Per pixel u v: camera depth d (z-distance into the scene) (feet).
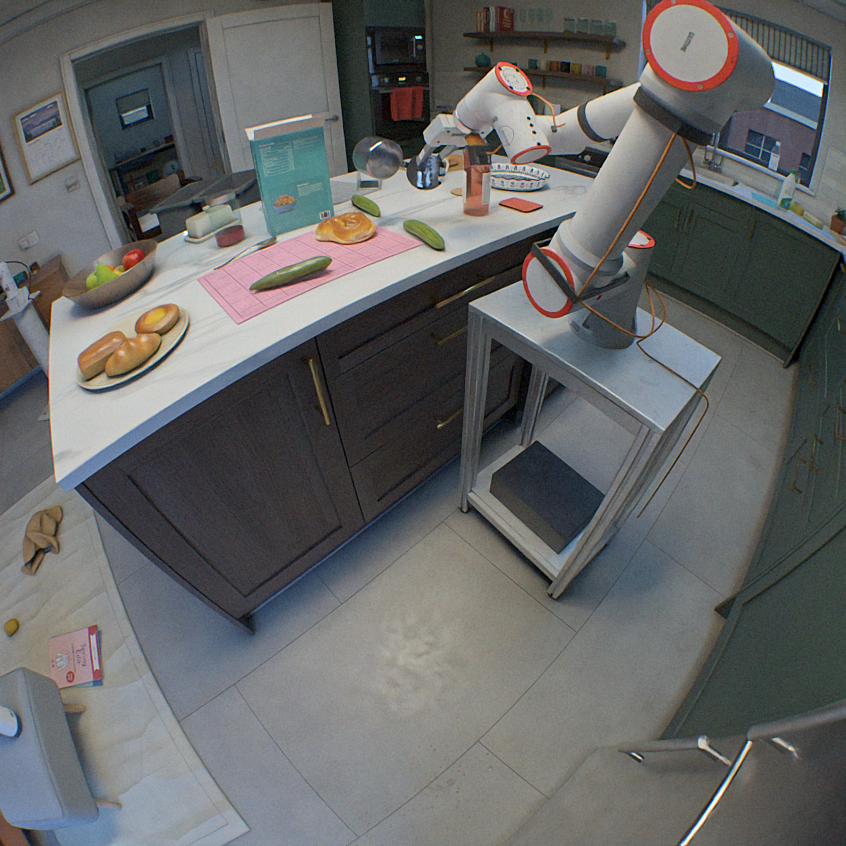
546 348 2.448
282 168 2.875
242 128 7.841
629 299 2.227
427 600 4.032
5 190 4.692
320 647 3.683
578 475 4.044
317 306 2.342
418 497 4.917
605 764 2.223
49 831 1.472
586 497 3.858
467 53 9.234
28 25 2.531
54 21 3.007
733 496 4.579
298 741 2.995
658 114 1.055
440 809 2.544
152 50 8.042
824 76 3.210
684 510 4.529
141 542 2.209
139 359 1.957
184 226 5.677
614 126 1.684
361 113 8.716
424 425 3.924
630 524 4.480
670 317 7.565
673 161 1.200
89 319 2.585
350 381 2.897
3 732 1.470
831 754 0.514
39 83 3.847
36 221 5.708
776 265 5.620
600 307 2.328
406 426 3.715
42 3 2.284
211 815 2.313
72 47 3.849
